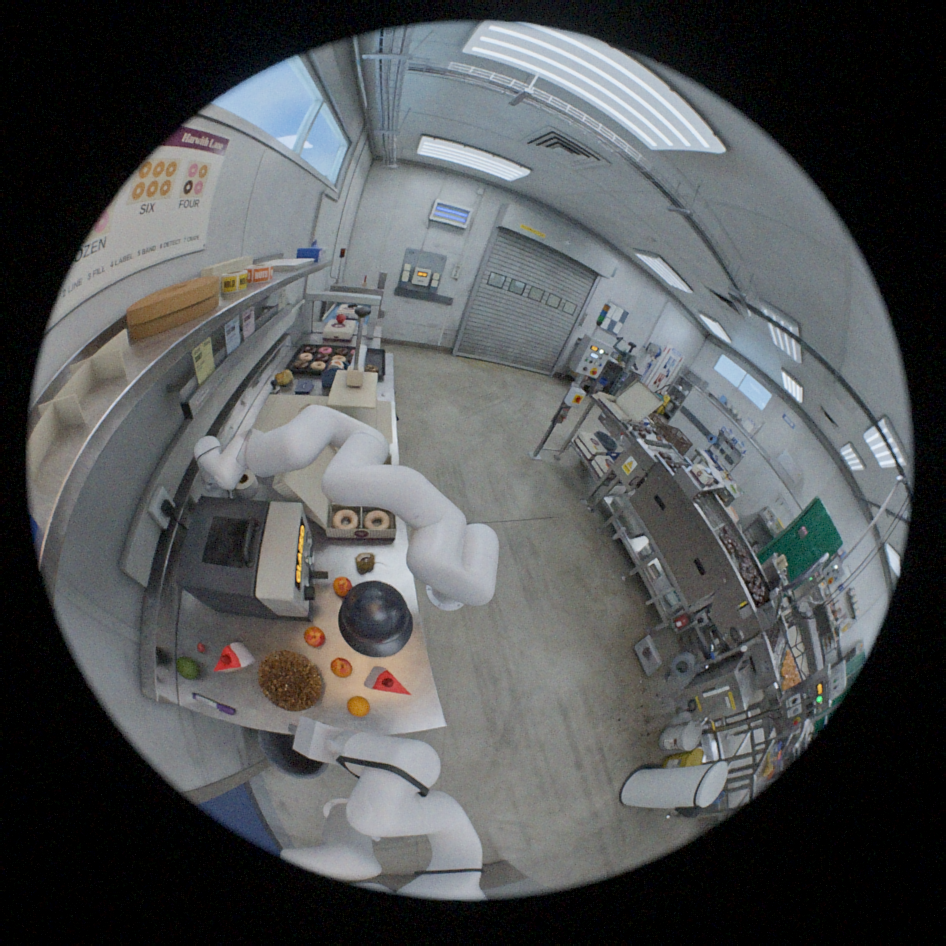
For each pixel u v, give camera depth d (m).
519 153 1.352
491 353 4.581
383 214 2.528
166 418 0.436
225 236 0.431
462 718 1.009
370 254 2.923
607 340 4.903
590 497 2.570
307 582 0.533
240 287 0.408
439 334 4.154
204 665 0.299
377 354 1.677
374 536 0.755
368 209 2.409
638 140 0.527
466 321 4.012
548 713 1.098
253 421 0.930
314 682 0.379
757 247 0.713
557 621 1.610
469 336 4.249
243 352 0.702
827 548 0.909
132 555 0.238
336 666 0.442
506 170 1.748
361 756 0.157
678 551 1.566
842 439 1.326
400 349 4.034
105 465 0.188
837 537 0.791
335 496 0.384
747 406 4.361
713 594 1.310
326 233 1.603
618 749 0.871
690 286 2.879
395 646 0.543
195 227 0.258
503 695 1.159
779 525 2.000
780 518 2.229
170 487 0.440
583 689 1.244
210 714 0.208
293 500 0.564
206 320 0.272
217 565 0.364
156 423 0.390
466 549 0.507
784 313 1.110
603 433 3.055
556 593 1.781
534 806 0.558
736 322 2.673
